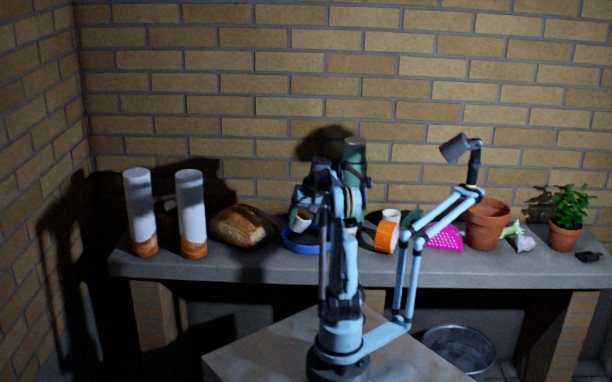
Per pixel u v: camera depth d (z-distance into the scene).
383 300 1.747
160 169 1.891
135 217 1.618
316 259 1.706
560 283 1.671
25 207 1.425
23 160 1.411
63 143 1.650
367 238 1.834
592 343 2.210
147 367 1.885
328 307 1.208
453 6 1.650
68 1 1.623
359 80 1.757
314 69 1.739
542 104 1.779
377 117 1.805
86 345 1.848
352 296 1.221
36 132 1.474
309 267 1.663
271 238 1.815
